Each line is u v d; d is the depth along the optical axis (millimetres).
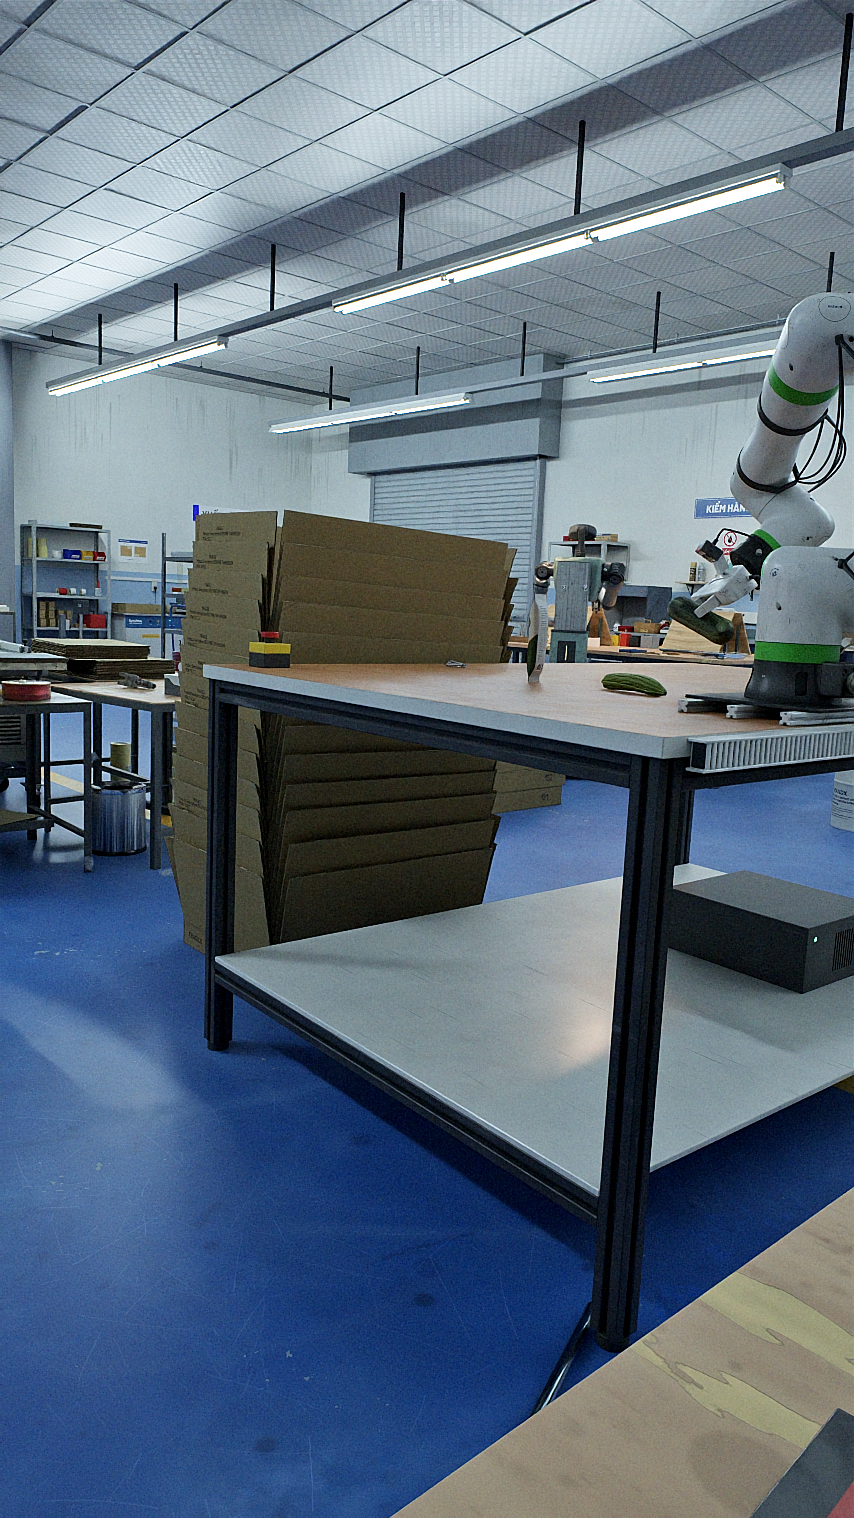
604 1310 1533
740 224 7623
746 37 5161
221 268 9206
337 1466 1300
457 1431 1364
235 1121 2139
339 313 10493
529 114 6073
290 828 2722
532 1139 1651
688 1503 380
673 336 10802
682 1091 1840
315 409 15542
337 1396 1414
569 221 6172
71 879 3851
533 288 9381
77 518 13442
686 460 10838
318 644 2726
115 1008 2687
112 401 13535
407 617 2867
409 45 5380
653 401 11094
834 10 4901
